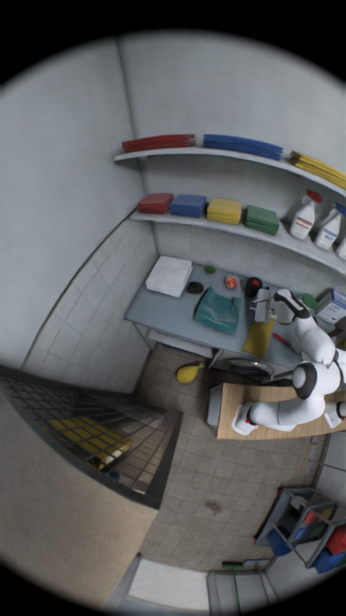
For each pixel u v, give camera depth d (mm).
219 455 1353
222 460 1324
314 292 994
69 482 149
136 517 128
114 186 580
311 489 865
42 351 512
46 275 456
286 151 367
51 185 320
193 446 1424
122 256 865
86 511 126
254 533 790
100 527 113
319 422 794
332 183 279
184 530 929
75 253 551
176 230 1038
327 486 755
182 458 1371
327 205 474
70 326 641
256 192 619
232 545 739
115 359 1129
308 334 461
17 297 367
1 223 235
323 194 442
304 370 394
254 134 361
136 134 482
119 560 78
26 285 389
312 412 368
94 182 470
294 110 180
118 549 92
